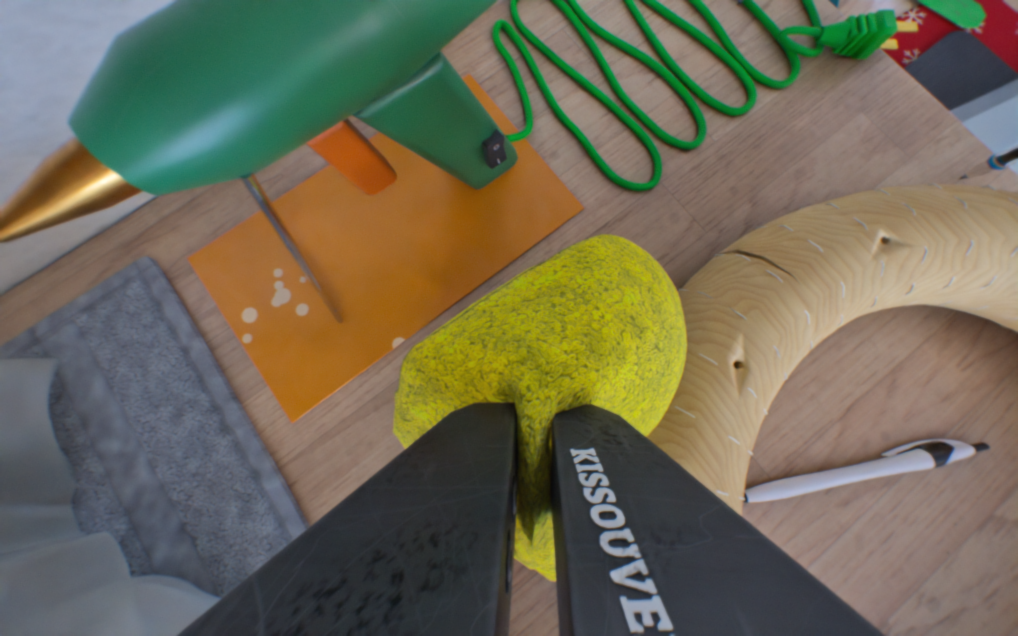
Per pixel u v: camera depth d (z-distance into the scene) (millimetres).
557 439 75
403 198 234
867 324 221
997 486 205
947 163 241
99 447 204
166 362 212
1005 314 191
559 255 123
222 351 218
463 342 102
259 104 98
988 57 436
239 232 229
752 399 157
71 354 213
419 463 68
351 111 118
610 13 261
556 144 242
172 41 89
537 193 235
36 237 213
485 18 260
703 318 168
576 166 240
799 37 257
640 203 235
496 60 254
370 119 132
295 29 94
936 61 434
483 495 59
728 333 161
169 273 226
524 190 235
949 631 193
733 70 251
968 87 428
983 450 209
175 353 213
